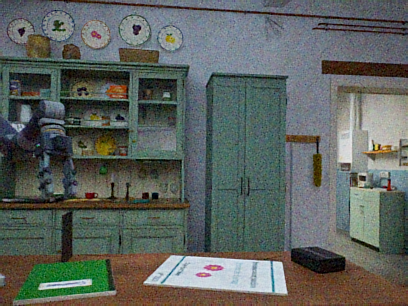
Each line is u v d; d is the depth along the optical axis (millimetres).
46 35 3149
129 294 639
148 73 2977
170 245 2815
